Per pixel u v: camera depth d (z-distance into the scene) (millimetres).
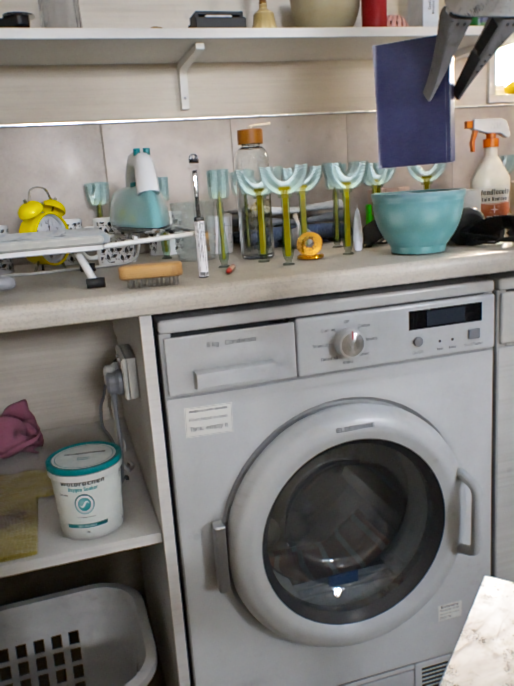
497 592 618
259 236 1191
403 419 1103
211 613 1117
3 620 1308
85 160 1483
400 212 1100
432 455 1128
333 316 1069
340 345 1059
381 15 1410
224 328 1071
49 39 1203
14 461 1401
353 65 1629
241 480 1093
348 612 1167
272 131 1593
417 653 1265
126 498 1192
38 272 1253
